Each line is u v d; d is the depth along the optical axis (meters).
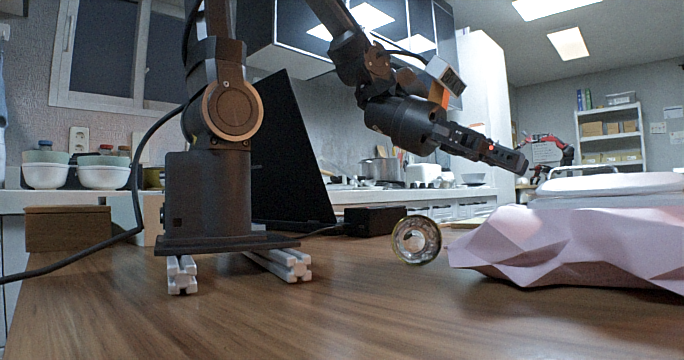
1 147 0.909
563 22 2.940
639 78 3.836
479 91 2.683
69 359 0.124
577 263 0.198
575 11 2.720
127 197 0.534
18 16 1.039
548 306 0.182
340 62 0.478
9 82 1.022
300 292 0.247
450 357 0.134
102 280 0.267
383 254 0.401
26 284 0.236
